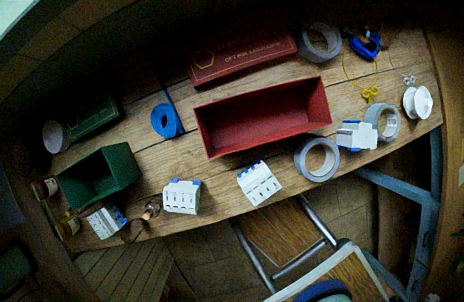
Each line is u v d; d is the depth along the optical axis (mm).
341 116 454
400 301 1381
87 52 313
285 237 1288
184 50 387
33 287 502
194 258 1451
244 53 393
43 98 369
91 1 192
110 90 393
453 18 399
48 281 490
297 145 462
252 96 409
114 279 690
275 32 386
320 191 1393
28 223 444
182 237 1414
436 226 612
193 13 350
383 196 1171
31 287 504
